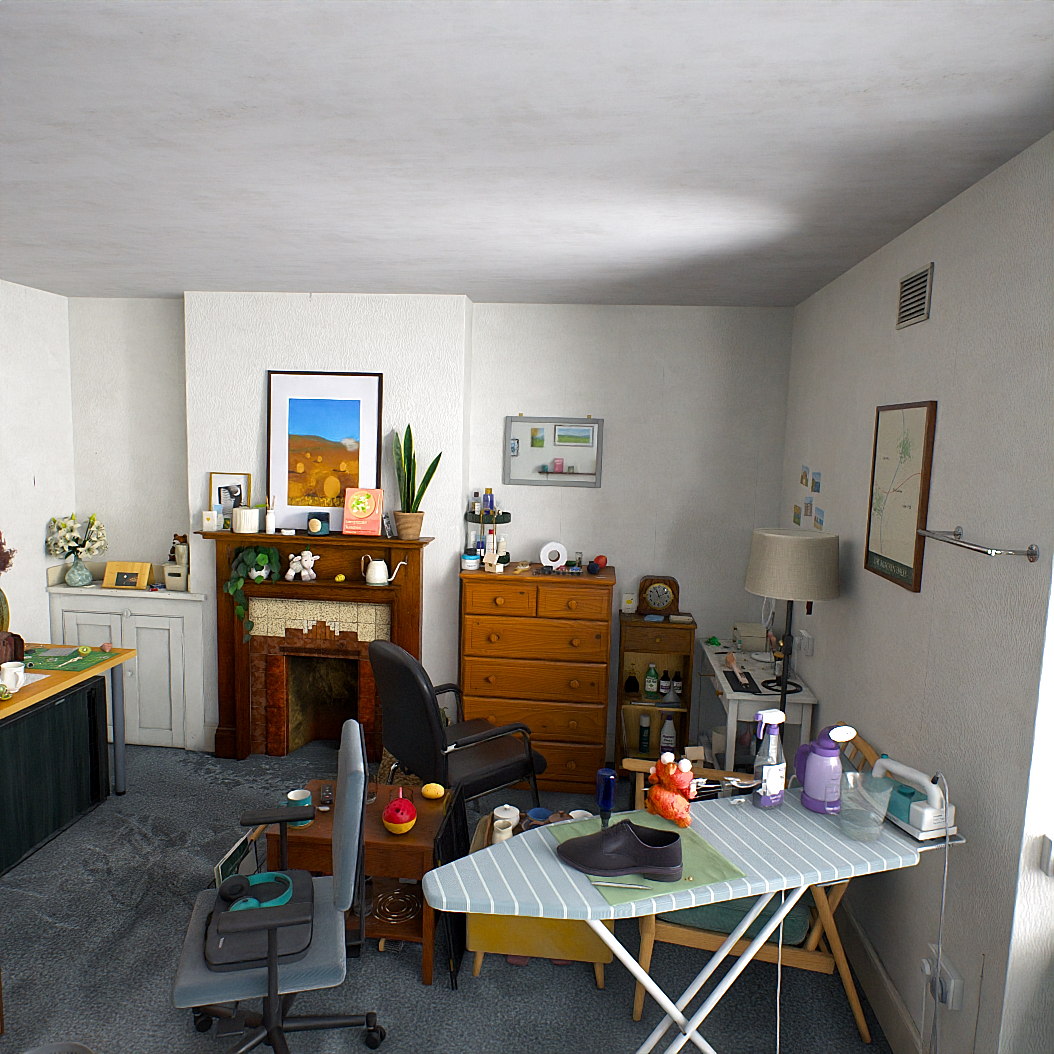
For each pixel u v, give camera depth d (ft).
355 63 5.009
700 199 7.603
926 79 4.993
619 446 13.969
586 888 5.378
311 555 13.696
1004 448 6.230
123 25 4.620
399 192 7.668
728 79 5.075
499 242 9.530
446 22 4.477
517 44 4.704
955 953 6.698
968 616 6.713
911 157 6.340
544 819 9.060
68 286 13.505
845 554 10.097
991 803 6.205
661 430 13.864
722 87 5.192
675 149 6.320
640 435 13.910
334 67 5.073
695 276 11.150
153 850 11.088
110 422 14.859
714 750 13.092
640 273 11.060
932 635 7.410
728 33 4.505
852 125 5.743
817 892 7.774
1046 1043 5.907
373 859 8.459
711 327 13.577
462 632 13.161
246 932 6.921
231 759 14.210
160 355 14.610
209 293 13.588
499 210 8.178
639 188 7.326
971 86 5.071
